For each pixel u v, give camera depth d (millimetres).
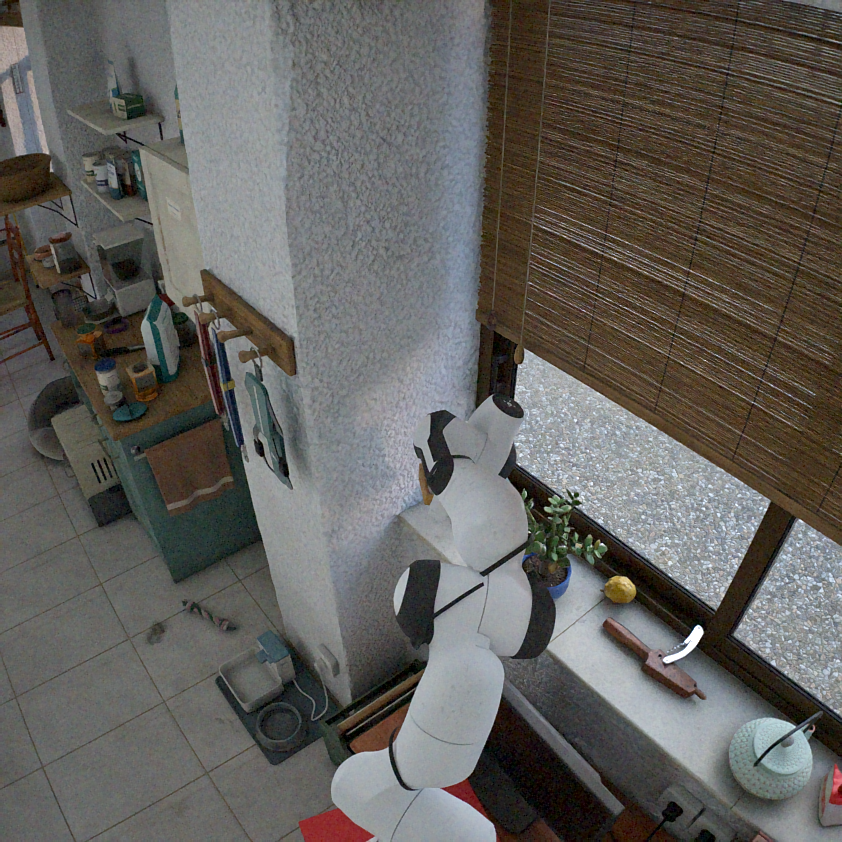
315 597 1861
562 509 1326
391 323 1356
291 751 2060
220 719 2142
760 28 720
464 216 1335
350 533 1619
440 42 1078
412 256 1299
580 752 1515
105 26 2174
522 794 1333
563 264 1173
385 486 1614
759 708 1250
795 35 689
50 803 1826
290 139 1003
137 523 2851
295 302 1176
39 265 2819
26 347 4009
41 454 3195
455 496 999
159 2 1706
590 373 1233
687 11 786
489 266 1332
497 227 1267
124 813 1837
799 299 846
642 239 1017
